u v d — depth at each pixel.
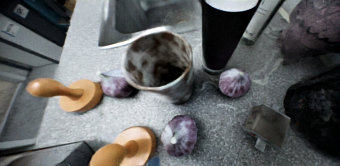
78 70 0.203
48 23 1.296
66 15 1.329
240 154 0.146
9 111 1.096
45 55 1.200
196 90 0.183
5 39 0.935
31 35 1.118
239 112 0.167
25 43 1.057
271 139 0.125
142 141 0.139
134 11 0.396
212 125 0.161
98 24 0.252
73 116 0.170
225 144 0.151
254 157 0.144
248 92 0.179
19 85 1.210
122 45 0.223
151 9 0.533
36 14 1.201
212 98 0.177
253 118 0.143
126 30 0.298
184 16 0.508
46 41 1.234
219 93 0.180
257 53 0.210
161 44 0.123
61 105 0.160
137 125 0.163
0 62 1.086
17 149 0.963
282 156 0.144
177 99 0.132
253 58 0.205
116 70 0.160
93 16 0.263
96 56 0.215
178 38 0.107
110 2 0.280
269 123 0.132
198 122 0.163
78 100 0.163
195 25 0.238
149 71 0.140
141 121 0.165
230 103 0.173
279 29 0.233
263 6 0.140
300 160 0.142
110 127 0.163
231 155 0.145
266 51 0.211
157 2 0.525
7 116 1.077
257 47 0.216
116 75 0.152
